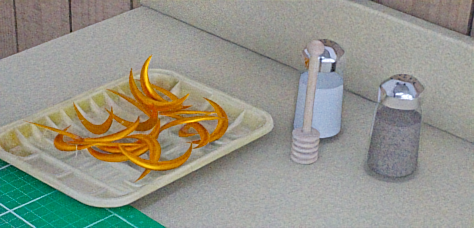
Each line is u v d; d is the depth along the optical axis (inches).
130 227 32.07
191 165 33.72
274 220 32.82
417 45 36.56
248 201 33.58
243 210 33.19
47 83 39.12
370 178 34.86
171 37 42.41
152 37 42.35
